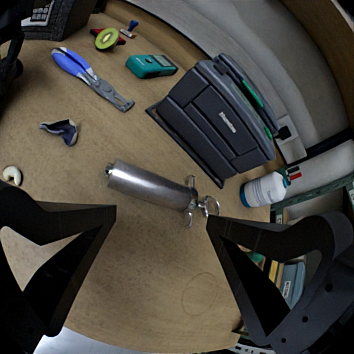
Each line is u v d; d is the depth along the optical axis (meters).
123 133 0.199
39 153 0.118
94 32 0.215
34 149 0.115
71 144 0.142
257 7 0.175
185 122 0.232
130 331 0.100
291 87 0.310
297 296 0.265
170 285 0.160
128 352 0.107
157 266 0.162
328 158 0.366
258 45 0.273
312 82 0.255
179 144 0.258
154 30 0.336
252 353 0.158
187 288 0.171
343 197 0.374
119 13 0.296
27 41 0.100
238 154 0.229
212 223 0.082
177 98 0.208
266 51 0.275
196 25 0.271
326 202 0.475
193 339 0.132
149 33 0.348
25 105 0.111
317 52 0.176
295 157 0.413
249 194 0.305
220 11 0.235
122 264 0.139
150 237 0.172
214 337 0.150
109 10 0.285
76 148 0.151
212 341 0.143
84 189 0.144
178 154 0.251
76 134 0.146
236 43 0.274
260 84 0.327
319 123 0.321
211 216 0.084
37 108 0.123
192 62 0.387
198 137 0.242
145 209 0.182
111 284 0.121
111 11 0.289
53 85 0.144
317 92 0.264
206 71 0.161
